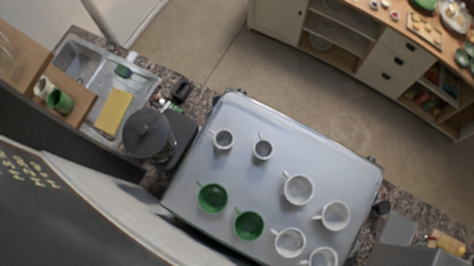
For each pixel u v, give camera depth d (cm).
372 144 223.3
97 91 149.9
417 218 118.1
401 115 230.6
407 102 223.1
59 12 161.8
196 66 254.0
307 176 83.3
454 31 155.1
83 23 192.2
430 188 206.1
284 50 256.0
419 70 174.4
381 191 124.7
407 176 211.9
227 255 84.1
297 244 75.2
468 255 105.6
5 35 69.9
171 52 260.6
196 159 86.5
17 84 61.8
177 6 280.5
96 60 175.9
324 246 75.9
